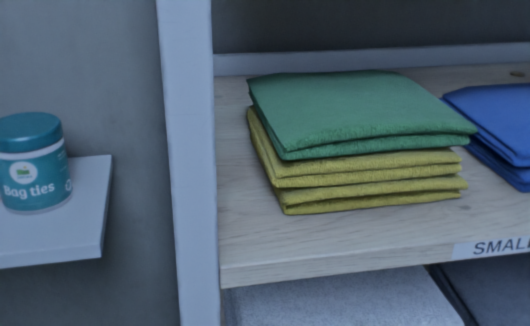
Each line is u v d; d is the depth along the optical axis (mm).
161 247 855
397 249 381
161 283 888
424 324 514
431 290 561
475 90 547
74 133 736
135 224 824
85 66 697
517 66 790
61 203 632
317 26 739
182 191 318
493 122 485
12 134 581
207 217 331
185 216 327
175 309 921
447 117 417
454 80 724
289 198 402
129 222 820
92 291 865
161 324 929
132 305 896
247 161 493
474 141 508
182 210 324
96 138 746
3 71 678
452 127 405
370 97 445
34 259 563
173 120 296
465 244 392
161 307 912
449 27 784
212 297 362
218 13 702
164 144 772
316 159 400
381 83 481
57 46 678
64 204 638
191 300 359
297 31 736
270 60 720
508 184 467
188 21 272
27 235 581
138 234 834
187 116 296
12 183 594
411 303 537
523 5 793
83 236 581
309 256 367
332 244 380
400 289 556
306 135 384
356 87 470
